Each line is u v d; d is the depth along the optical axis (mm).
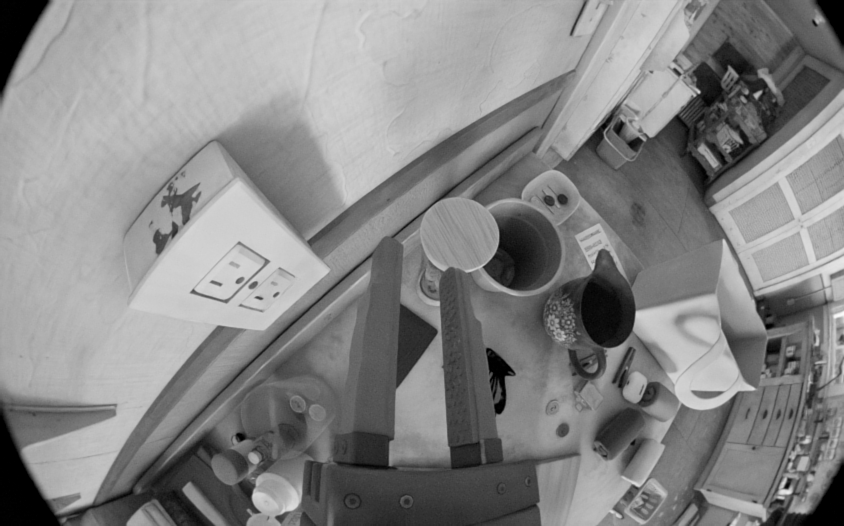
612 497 266
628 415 289
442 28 115
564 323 286
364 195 208
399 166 214
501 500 60
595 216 439
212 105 65
